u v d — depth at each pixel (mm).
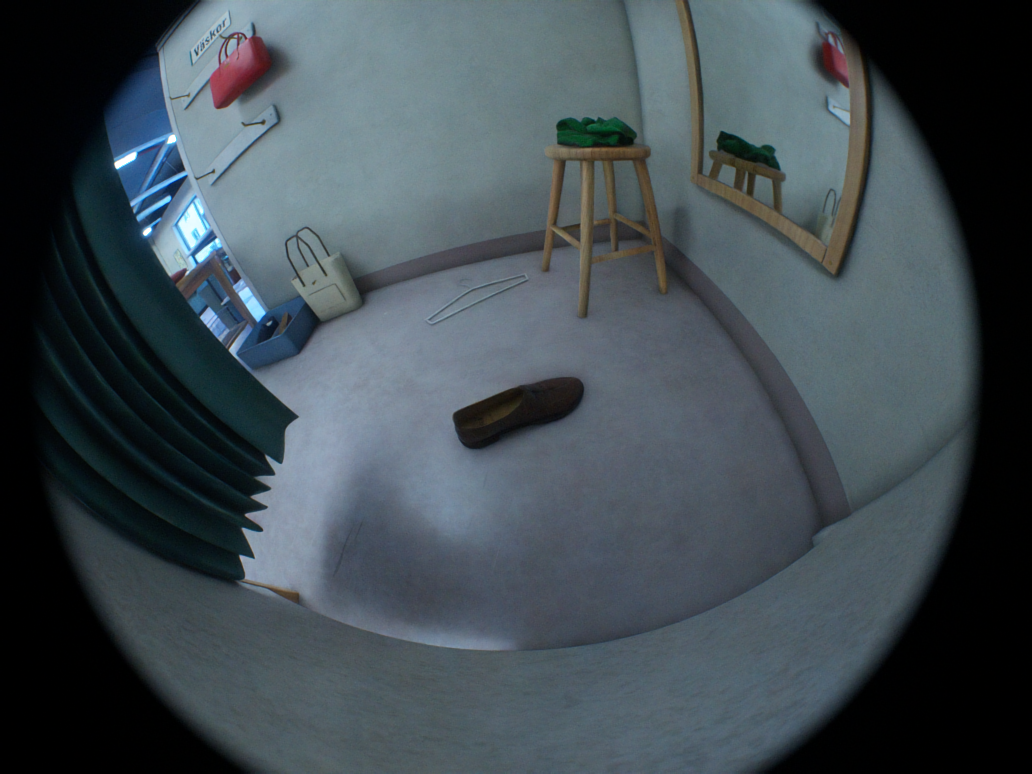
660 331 677
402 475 550
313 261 1035
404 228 991
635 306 761
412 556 428
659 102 518
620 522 408
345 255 1043
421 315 943
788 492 321
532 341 744
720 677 58
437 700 97
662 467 452
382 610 355
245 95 357
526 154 803
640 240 1042
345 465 589
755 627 95
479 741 51
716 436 456
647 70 463
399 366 787
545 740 50
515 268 1032
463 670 164
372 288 1187
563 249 1076
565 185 893
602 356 661
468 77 570
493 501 483
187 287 830
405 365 784
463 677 146
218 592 139
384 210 922
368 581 396
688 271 762
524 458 531
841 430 234
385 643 218
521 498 477
